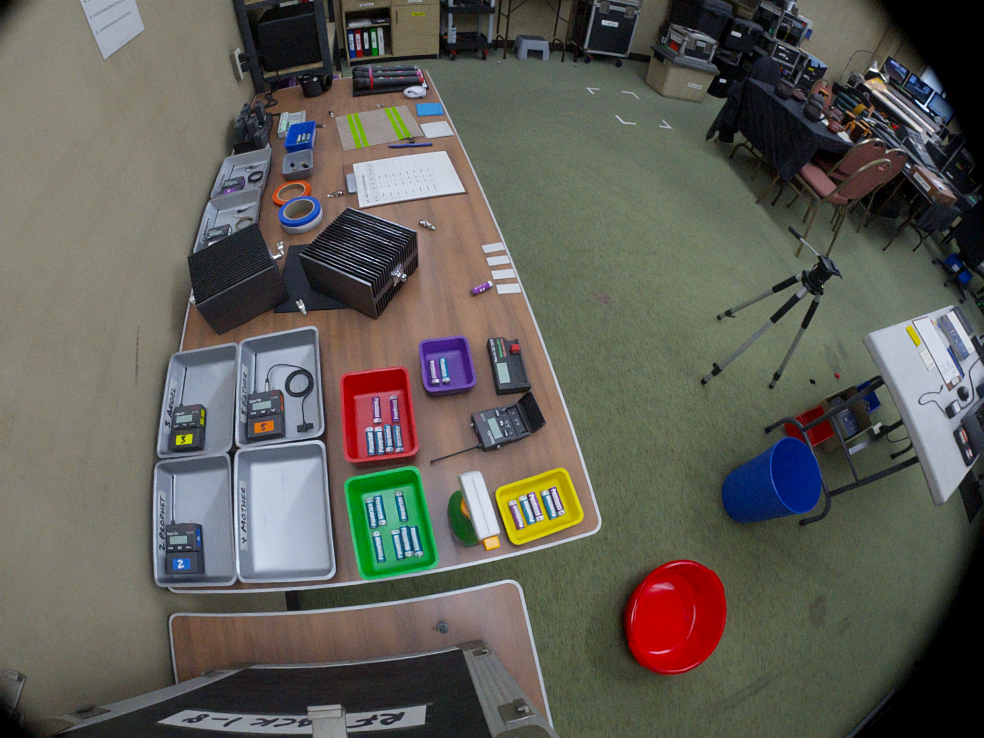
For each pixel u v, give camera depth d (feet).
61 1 0.957
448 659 1.427
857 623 3.164
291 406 2.304
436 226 3.100
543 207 6.924
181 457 2.065
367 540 1.934
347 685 1.177
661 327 5.654
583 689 3.279
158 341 2.251
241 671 1.402
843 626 3.194
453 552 1.931
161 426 2.054
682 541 4.087
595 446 4.721
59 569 1.036
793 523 4.073
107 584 1.293
